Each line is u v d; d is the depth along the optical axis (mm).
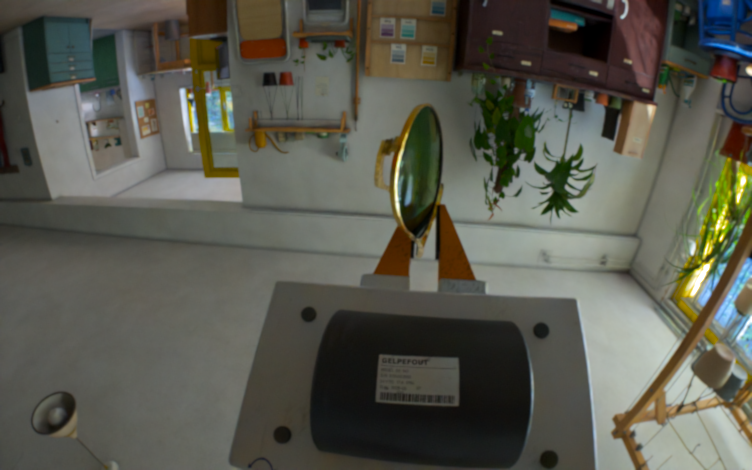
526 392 77
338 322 100
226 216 2769
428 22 1948
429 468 86
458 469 85
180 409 1396
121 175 4189
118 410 1315
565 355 101
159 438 1233
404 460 85
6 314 1732
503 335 91
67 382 1382
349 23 2064
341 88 2295
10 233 2921
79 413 1237
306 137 2495
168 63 3866
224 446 1259
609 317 2118
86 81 2848
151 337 1809
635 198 2453
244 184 2727
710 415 1230
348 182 2648
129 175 4366
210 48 2916
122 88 4001
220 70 2595
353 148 2510
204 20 2118
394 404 81
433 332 94
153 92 4611
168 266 2548
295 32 1965
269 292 2324
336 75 2251
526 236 2620
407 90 2265
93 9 2357
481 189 2576
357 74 2195
